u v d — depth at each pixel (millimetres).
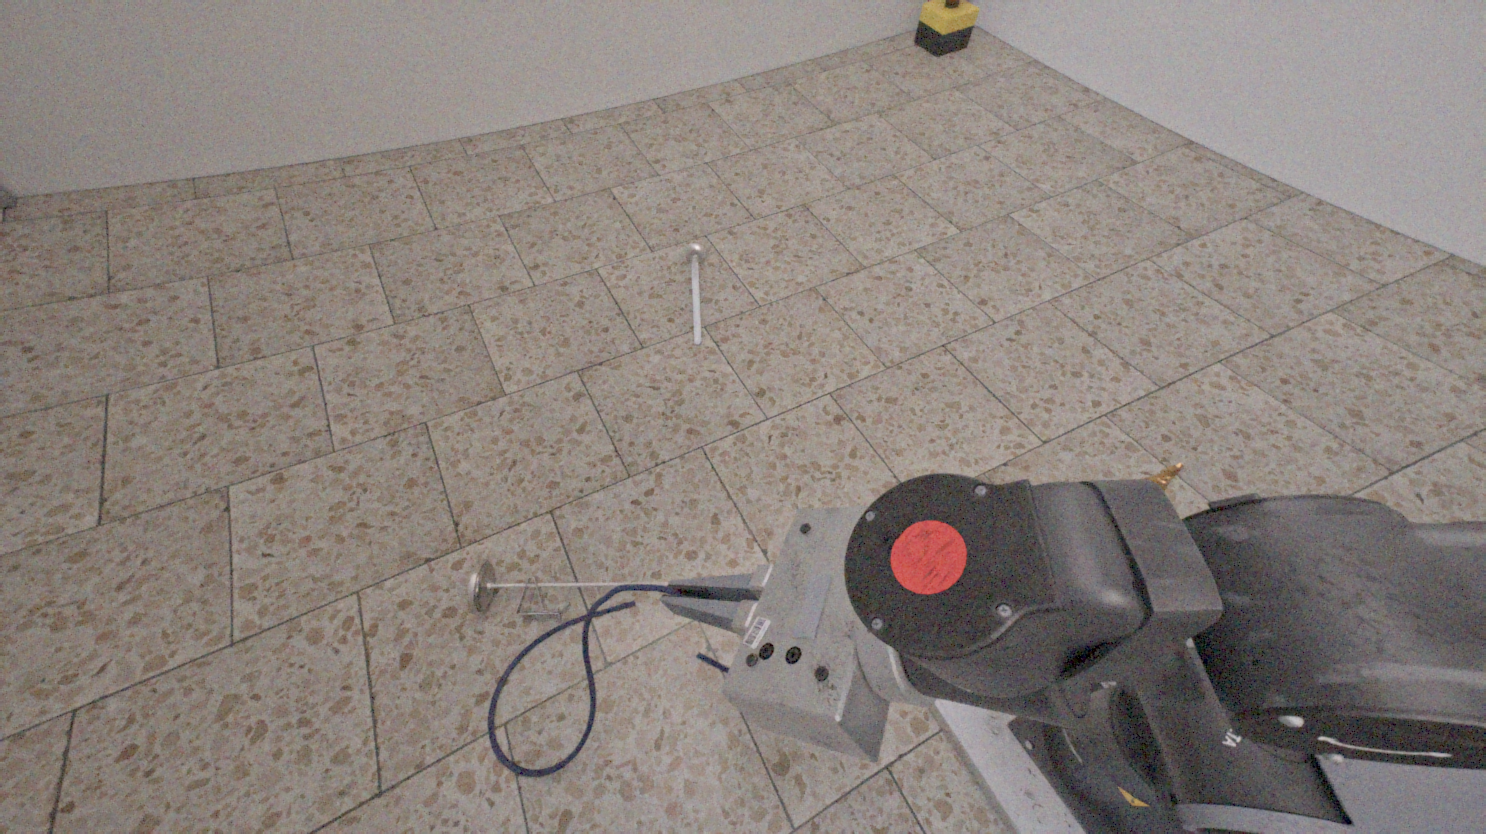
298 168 814
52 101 705
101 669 453
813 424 585
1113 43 927
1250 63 807
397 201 784
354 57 766
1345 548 165
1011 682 174
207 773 415
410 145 855
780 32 983
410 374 615
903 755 418
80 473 544
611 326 662
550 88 880
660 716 429
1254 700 165
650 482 542
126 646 461
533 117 897
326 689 441
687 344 648
